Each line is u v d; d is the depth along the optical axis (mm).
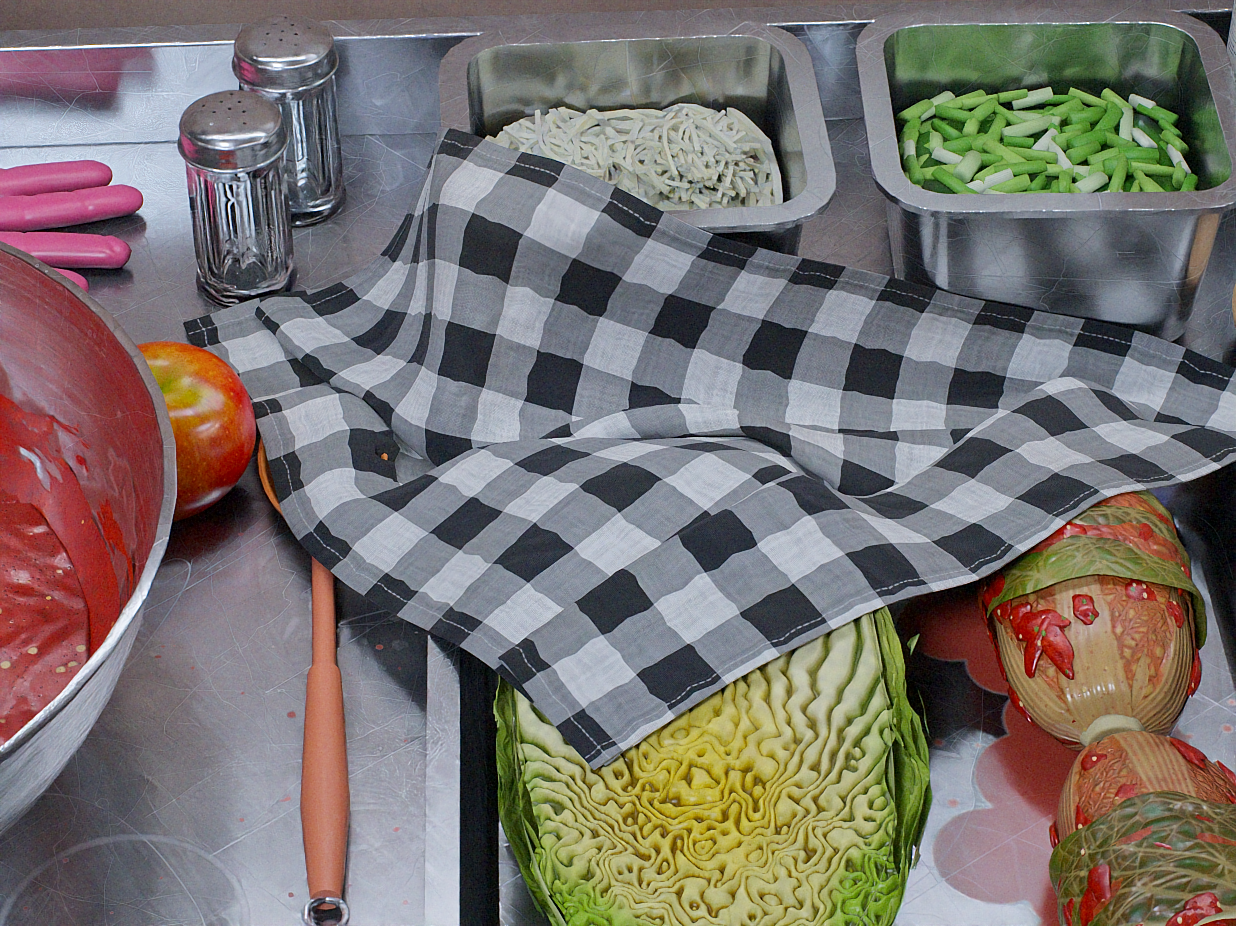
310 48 1431
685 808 1128
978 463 1270
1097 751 1156
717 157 1389
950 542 1224
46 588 1234
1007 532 1227
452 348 1330
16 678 1196
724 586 1190
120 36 1508
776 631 1170
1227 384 1387
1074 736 1194
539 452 1285
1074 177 1415
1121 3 1531
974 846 1187
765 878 1104
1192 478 1275
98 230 1488
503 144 1429
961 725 1236
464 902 1126
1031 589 1214
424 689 1253
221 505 1338
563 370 1359
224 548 1317
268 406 1346
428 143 1542
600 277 1338
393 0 1539
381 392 1364
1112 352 1405
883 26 1443
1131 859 1100
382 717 1241
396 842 1190
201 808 1204
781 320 1378
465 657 1224
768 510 1207
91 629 1214
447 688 1198
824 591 1180
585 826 1132
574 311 1349
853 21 1519
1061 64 1459
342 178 1520
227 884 1174
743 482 1229
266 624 1282
